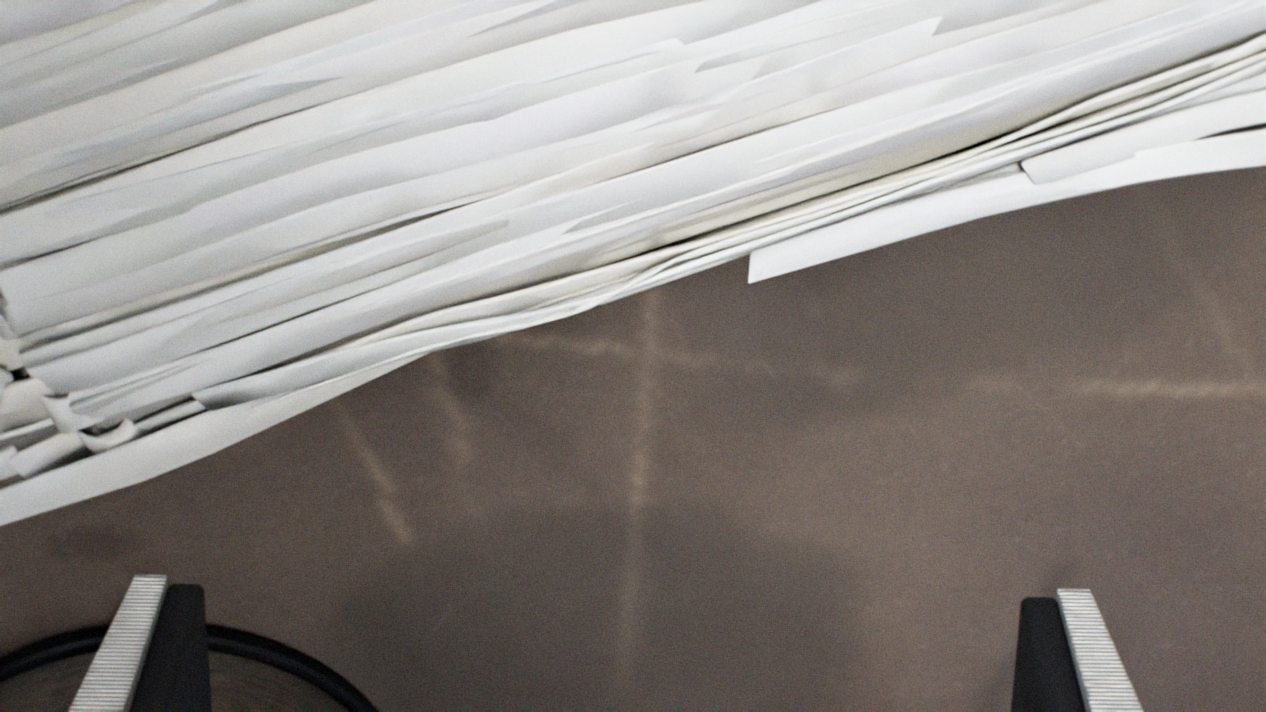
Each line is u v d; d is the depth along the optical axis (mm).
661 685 426
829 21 295
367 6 292
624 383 393
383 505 398
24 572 394
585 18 294
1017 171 317
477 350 386
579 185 307
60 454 331
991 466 412
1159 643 438
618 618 417
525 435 395
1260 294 403
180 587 145
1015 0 295
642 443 400
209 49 294
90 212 306
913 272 391
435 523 402
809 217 313
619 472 402
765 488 408
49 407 325
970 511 417
